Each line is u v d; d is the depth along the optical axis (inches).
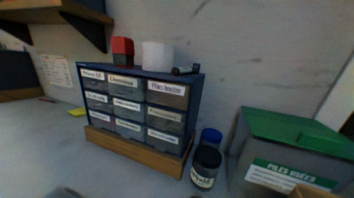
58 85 24.91
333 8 8.82
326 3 8.86
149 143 12.55
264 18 10.33
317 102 10.89
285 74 11.06
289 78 11.05
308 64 10.29
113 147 13.64
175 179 11.52
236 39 11.52
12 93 23.53
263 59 11.28
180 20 12.73
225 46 12.04
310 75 10.47
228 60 12.34
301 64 10.45
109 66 10.90
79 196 9.39
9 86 23.23
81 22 13.73
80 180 10.56
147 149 11.90
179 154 11.50
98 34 15.79
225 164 13.86
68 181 10.38
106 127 14.29
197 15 12.03
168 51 10.09
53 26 19.81
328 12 8.97
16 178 10.20
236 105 13.51
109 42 16.88
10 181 9.93
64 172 11.10
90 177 10.90
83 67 12.83
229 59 12.28
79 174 11.06
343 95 9.83
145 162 12.42
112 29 16.03
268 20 10.29
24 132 15.63
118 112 13.45
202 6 11.64
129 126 12.33
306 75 10.56
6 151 12.63
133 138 13.06
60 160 12.25
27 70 24.92
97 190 9.93
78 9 11.70
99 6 14.42
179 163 10.71
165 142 12.95
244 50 11.58
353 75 9.27
